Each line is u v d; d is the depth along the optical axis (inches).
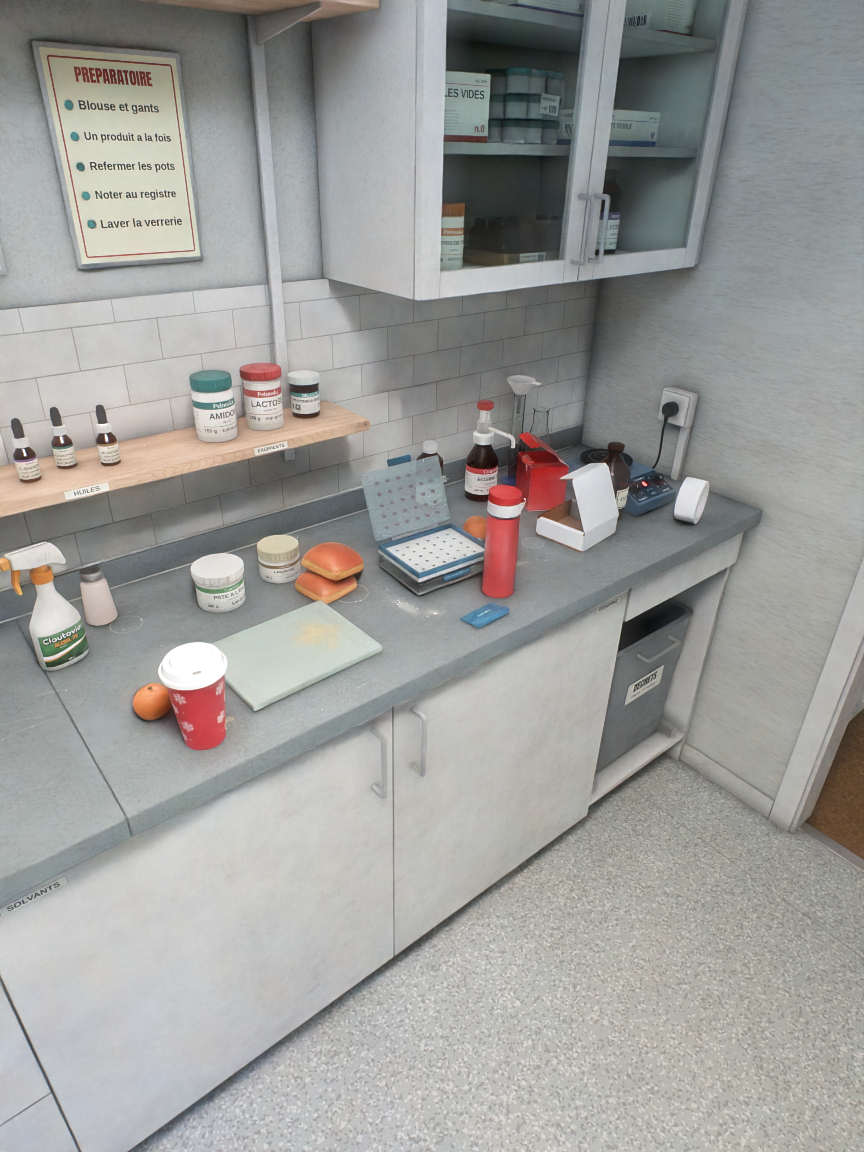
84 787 40.80
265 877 49.79
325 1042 62.89
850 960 70.17
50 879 38.74
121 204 48.83
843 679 72.49
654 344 78.24
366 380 66.83
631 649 74.80
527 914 73.75
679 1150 56.56
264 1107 58.57
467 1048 62.68
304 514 68.04
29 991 40.90
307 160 55.84
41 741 43.85
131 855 41.57
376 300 64.09
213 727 42.81
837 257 62.07
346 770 50.62
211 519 62.57
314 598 57.63
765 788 84.35
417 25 44.32
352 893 57.22
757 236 66.64
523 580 61.24
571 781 73.89
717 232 69.38
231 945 50.44
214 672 40.98
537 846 75.04
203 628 54.34
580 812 78.38
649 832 82.91
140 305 52.07
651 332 78.09
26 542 53.72
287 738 44.46
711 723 87.64
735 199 67.17
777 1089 60.38
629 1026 64.50
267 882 50.14
